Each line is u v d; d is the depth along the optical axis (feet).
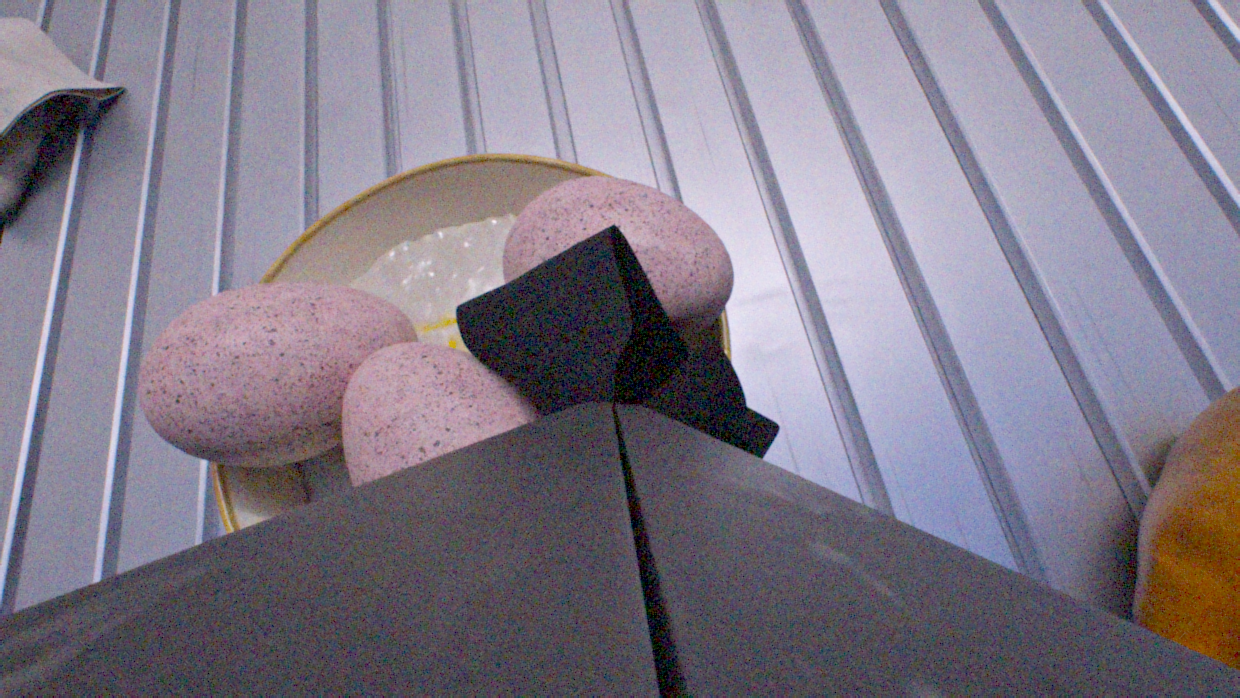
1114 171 0.743
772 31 0.885
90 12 1.087
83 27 1.074
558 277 0.385
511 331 0.402
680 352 0.474
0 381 0.829
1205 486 0.495
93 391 0.806
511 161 0.627
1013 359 0.677
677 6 0.924
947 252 0.731
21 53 0.948
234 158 0.951
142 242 0.894
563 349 0.378
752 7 0.905
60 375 0.821
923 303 0.732
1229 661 0.451
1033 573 0.625
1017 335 0.686
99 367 0.818
